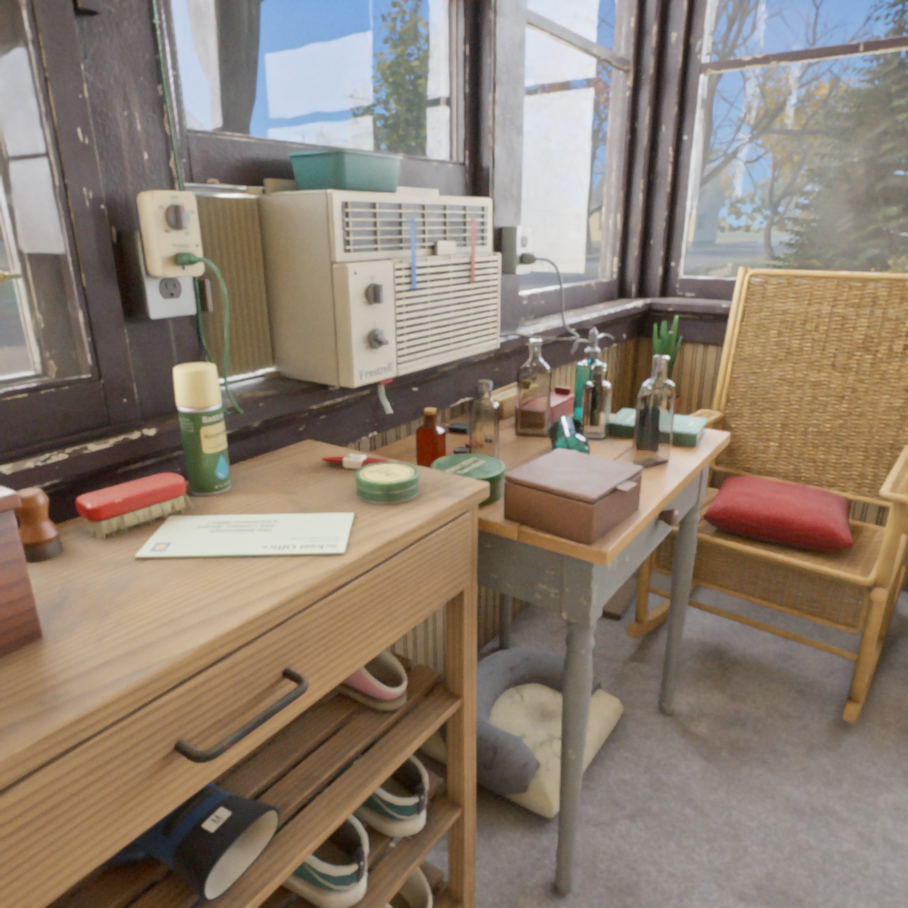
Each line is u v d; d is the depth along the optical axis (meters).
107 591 0.661
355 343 1.098
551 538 0.999
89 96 0.825
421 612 0.851
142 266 0.872
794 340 1.951
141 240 0.864
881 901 1.232
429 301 1.262
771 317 1.982
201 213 1.042
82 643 0.578
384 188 1.143
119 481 0.929
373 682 0.978
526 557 1.081
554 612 2.155
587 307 2.209
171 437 0.937
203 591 0.660
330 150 1.035
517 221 1.697
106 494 0.784
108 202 0.867
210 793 0.784
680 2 2.172
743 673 1.858
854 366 1.858
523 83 1.605
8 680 0.532
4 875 0.469
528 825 1.392
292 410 1.112
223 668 0.599
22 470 0.784
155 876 0.750
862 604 1.549
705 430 1.506
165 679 0.550
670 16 2.199
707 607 1.798
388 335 1.162
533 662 1.703
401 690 0.985
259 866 0.753
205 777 0.605
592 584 1.015
